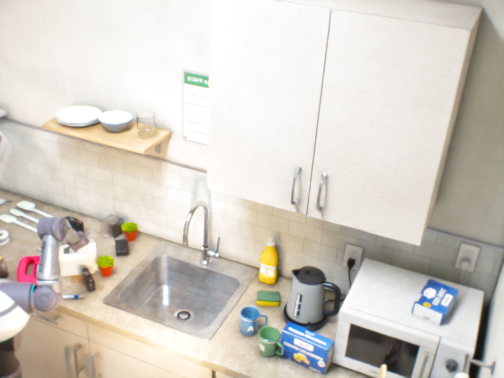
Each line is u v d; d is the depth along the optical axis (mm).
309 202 2140
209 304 2826
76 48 2677
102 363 2648
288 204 2180
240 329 2425
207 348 2347
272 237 2689
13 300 2047
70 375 2792
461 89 1982
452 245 2348
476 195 2226
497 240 2271
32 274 2683
